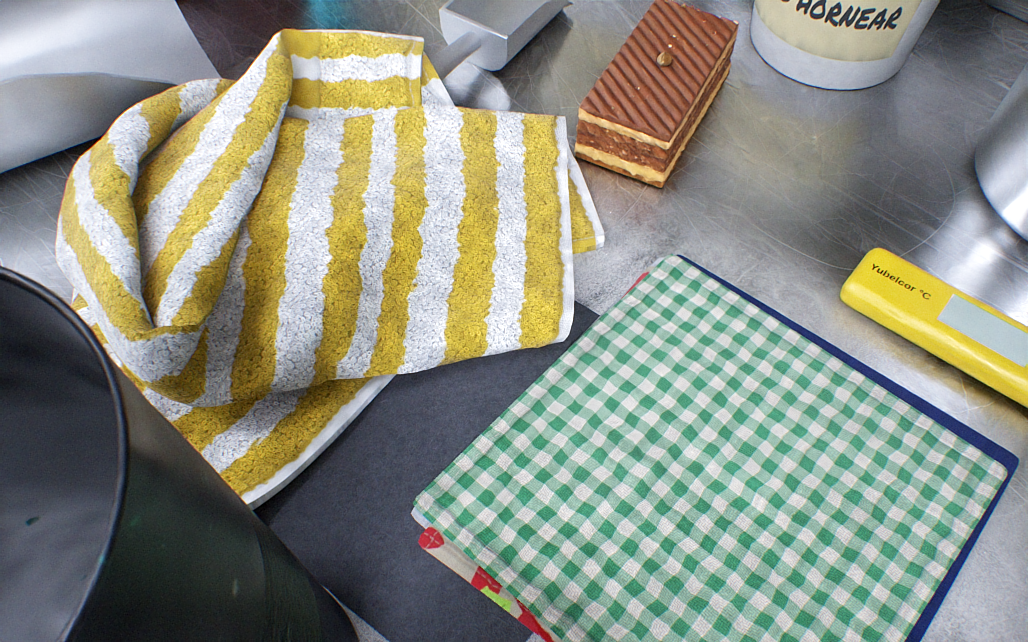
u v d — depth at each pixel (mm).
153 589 134
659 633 304
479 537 319
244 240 354
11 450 207
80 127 407
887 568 319
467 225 385
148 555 132
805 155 443
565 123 431
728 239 411
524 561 314
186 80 462
